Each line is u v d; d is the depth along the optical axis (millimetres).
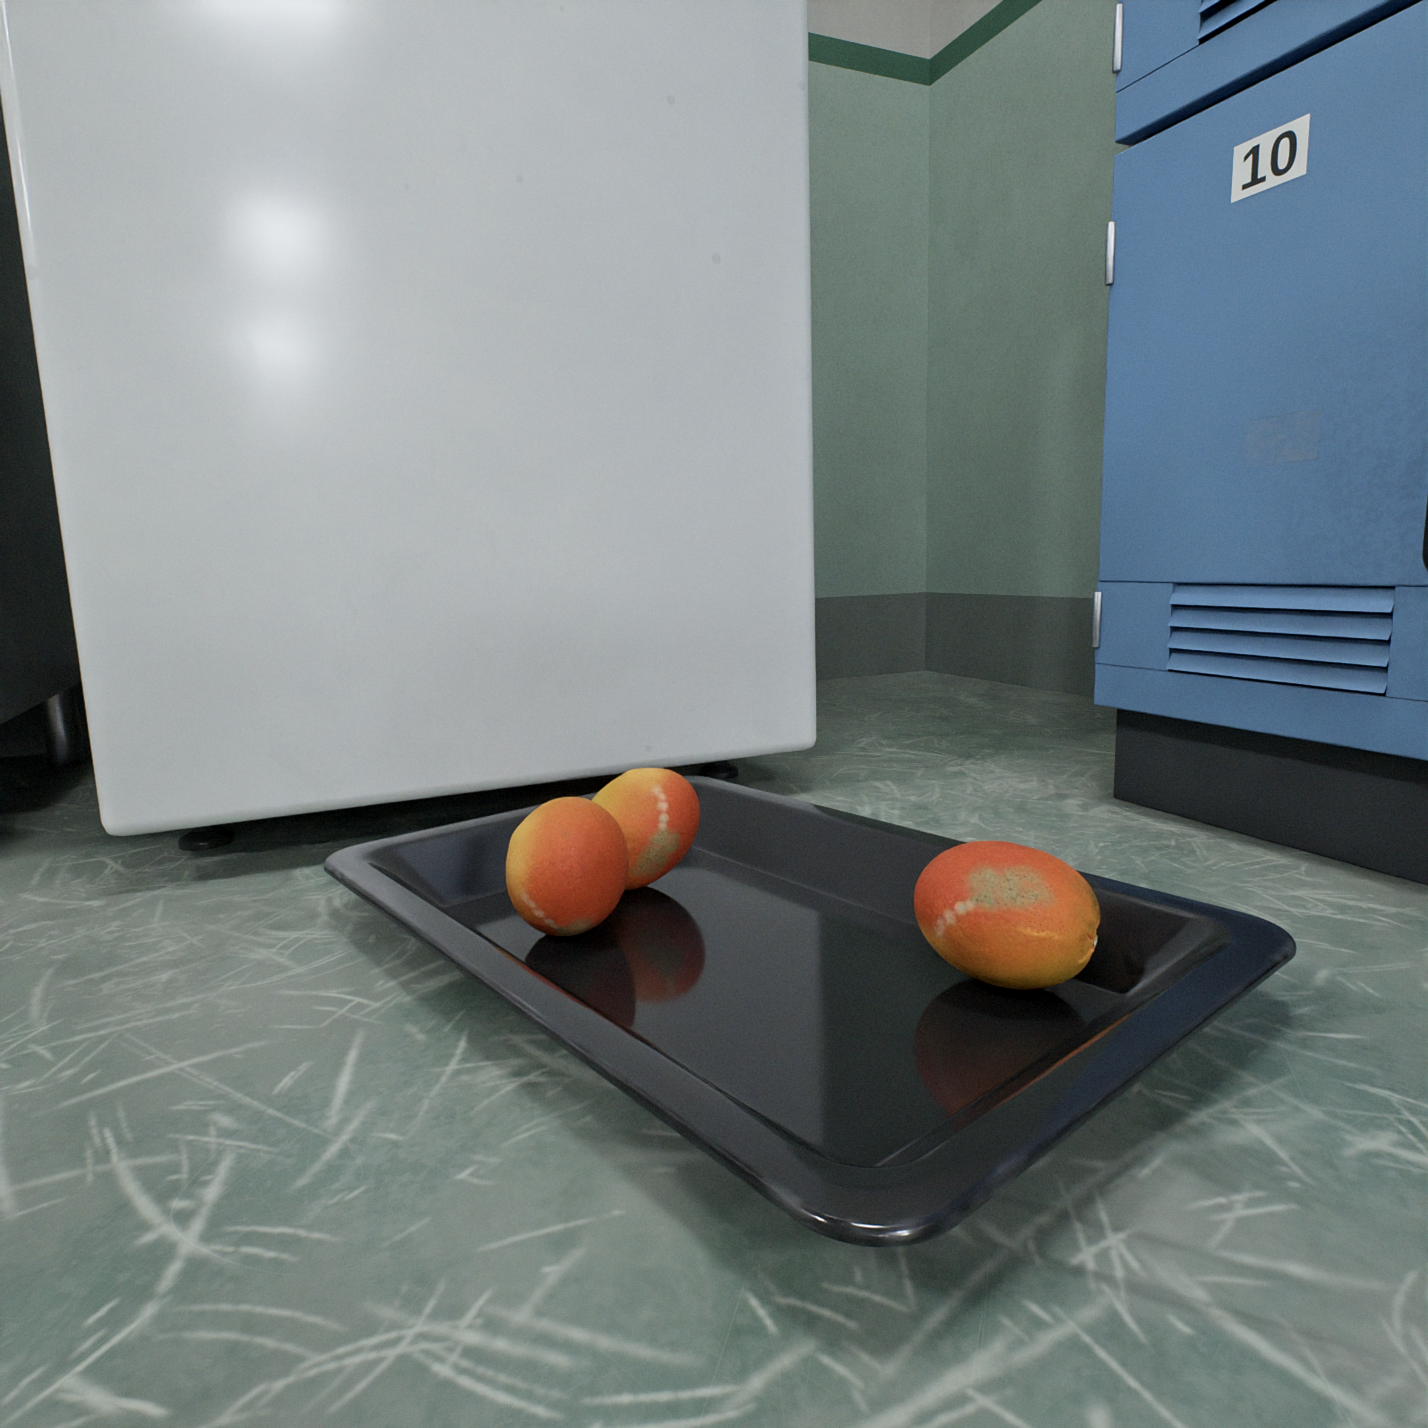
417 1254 291
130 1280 284
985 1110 297
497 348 670
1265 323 599
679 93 698
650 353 716
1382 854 592
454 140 640
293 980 487
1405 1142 330
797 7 726
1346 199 548
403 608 667
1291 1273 273
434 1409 237
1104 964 452
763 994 450
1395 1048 390
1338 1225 291
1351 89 540
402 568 663
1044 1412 231
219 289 596
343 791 667
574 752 734
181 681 617
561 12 657
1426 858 568
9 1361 256
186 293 589
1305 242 571
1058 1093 300
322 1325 265
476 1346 256
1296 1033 405
